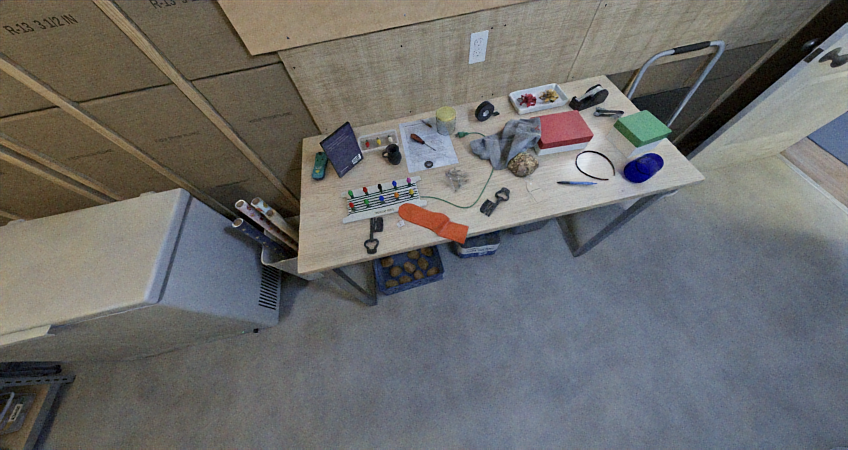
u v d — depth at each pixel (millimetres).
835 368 1311
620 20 1042
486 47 1019
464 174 995
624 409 1297
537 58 1107
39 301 915
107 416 1458
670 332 1445
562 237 1771
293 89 1023
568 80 1240
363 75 1010
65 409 1492
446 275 1704
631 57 1205
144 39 787
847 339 1366
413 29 910
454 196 961
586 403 1320
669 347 1411
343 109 1118
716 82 1507
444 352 1484
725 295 1515
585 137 966
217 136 1124
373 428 1338
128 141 1062
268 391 1456
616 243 1721
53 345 1072
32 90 846
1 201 1172
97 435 1417
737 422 1240
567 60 1146
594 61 1180
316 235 925
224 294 1237
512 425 1300
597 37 1083
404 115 1211
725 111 1766
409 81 1072
